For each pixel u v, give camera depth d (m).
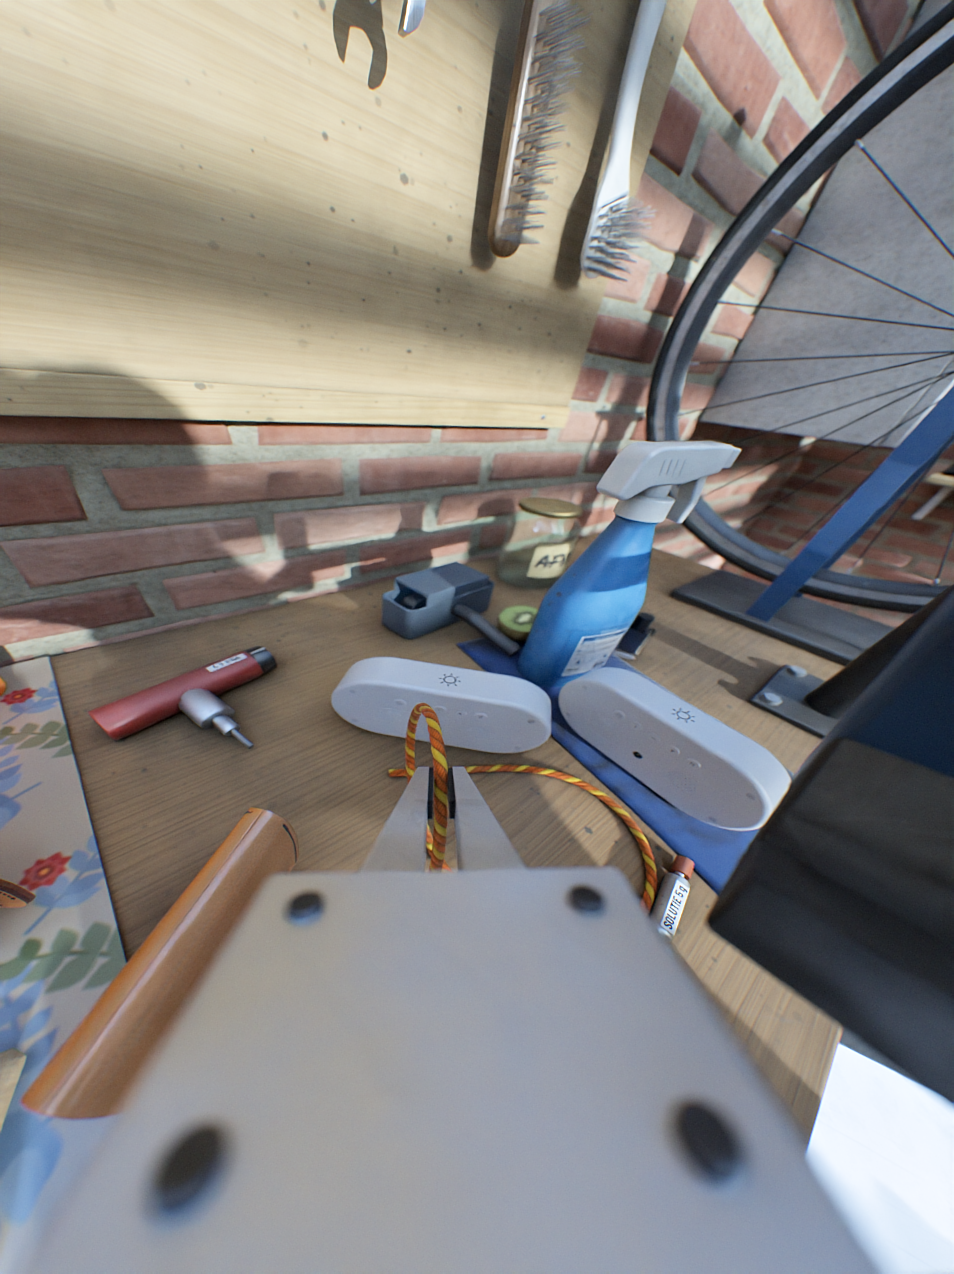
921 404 0.590
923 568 1.311
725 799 0.256
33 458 0.280
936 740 0.095
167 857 0.233
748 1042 0.190
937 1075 0.064
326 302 0.303
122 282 0.239
